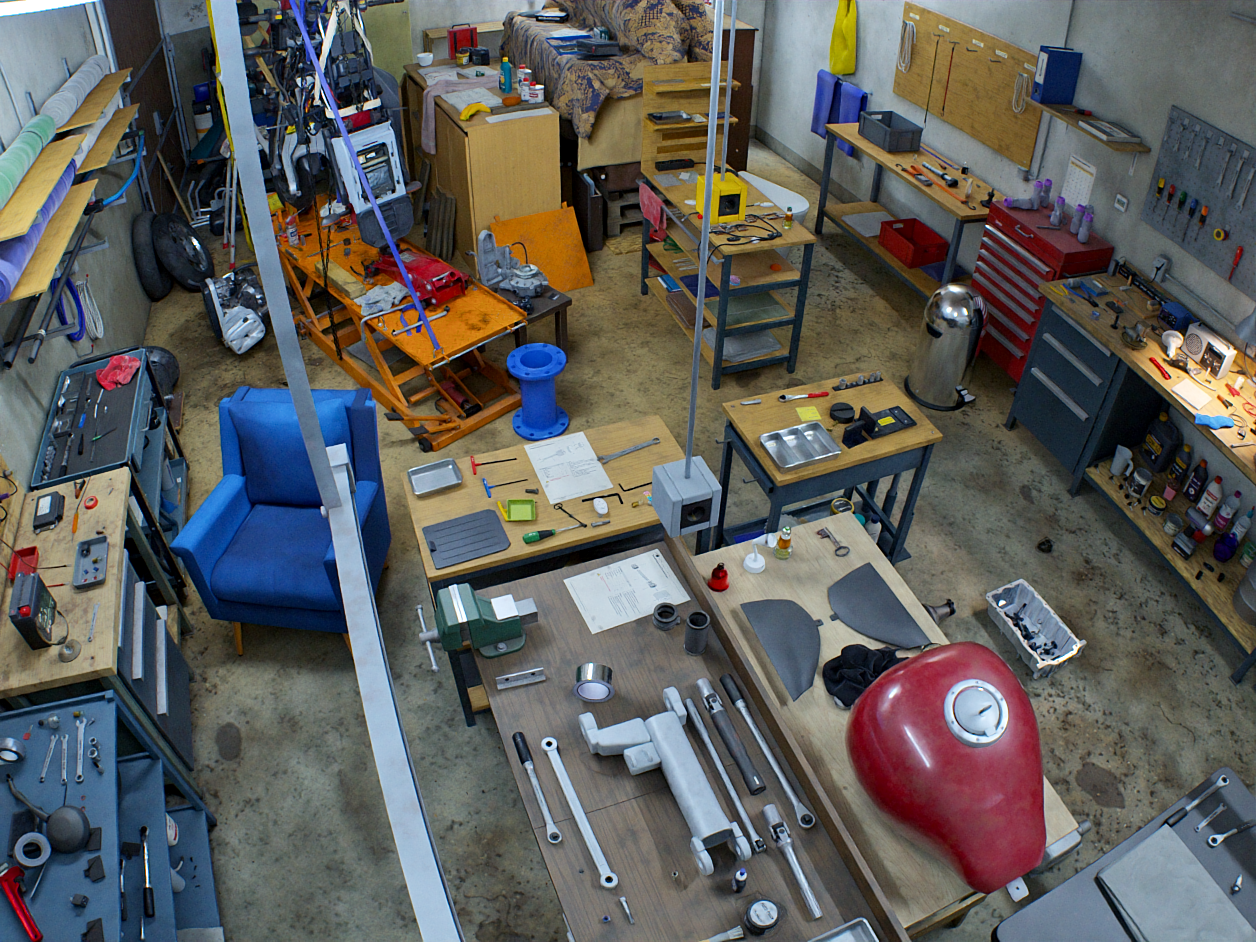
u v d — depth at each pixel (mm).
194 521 2862
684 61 5178
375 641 838
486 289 4216
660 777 1936
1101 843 2567
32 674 1995
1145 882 1747
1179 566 3349
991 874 1673
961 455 4204
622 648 2224
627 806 1875
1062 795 2740
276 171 4703
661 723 1955
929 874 1827
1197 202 3383
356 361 4692
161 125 5880
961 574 3592
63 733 1907
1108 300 3744
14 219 2316
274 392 3146
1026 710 1832
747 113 5853
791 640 2332
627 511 2640
